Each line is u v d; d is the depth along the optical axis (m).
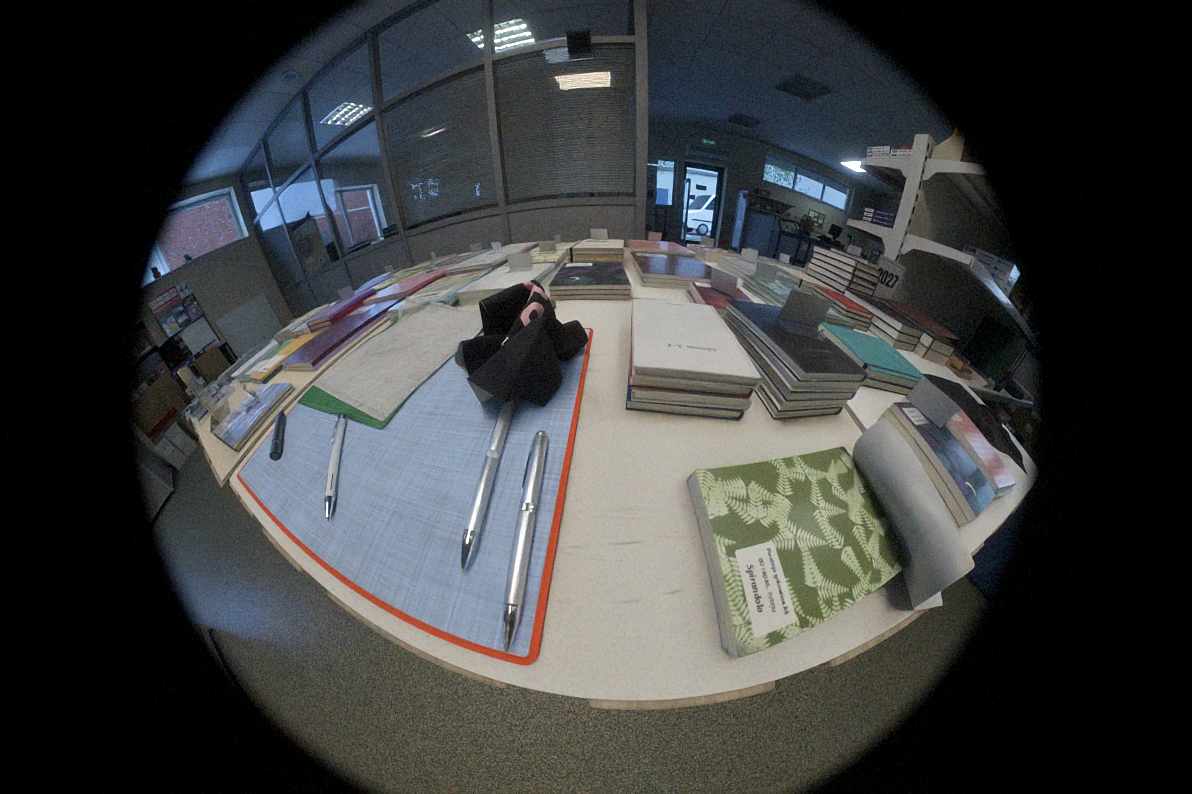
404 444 0.173
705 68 1.208
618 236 1.606
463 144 1.154
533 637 0.082
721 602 0.083
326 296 2.027
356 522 0.117
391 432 0.183
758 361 0.211
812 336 0.189
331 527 0.109
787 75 0.833
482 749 0.177
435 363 0.261
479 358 0.222
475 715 0.244
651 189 3.036
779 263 0.734
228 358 1.214
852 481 0.109
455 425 0.190
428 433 0.183
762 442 0.168
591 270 0.466
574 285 0.389
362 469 0.151
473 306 0.423
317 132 1.006
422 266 0.803
